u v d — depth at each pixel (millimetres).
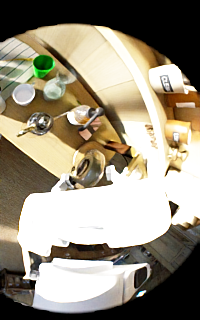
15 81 308
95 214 106
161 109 198
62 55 338
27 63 288
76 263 63
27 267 1017
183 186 364
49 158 512
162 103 193
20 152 1208
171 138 227
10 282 1611
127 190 112
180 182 387
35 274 56
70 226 107
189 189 328
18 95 340
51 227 110
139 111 393
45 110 419
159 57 120
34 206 143
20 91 336
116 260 4293
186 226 404
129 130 582
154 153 545
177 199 361
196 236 589
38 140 458
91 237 85
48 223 118
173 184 417
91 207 114
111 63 259
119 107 476
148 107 199
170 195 403
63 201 134
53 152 509
